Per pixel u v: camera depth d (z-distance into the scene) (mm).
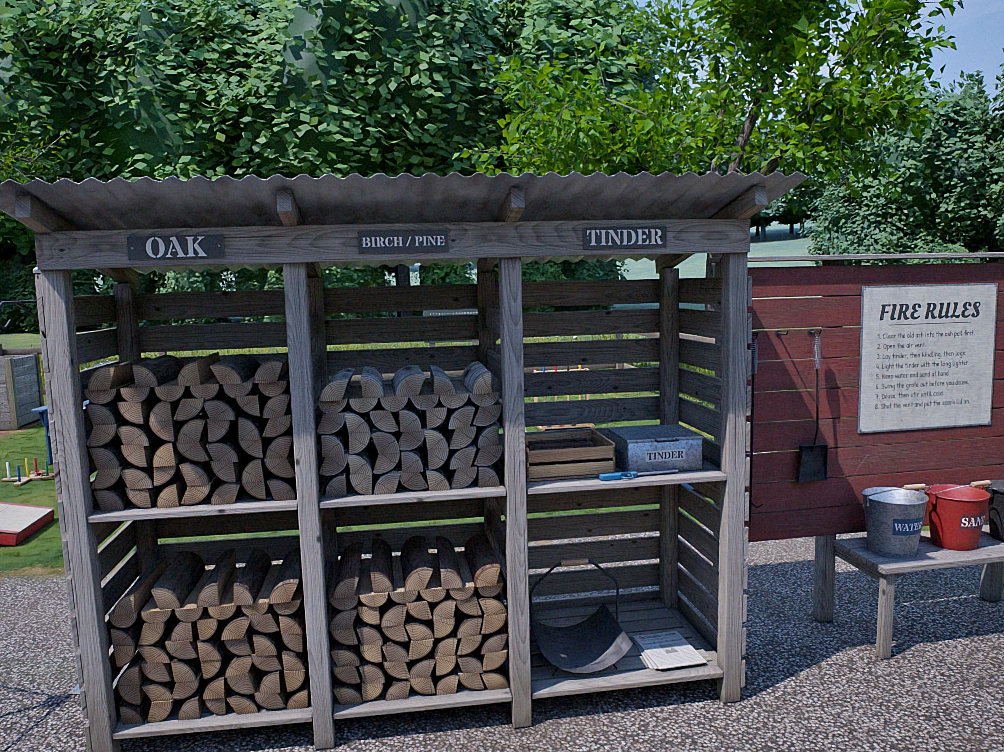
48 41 32178
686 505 3388
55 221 2359
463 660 2787
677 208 2770
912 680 3011
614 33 35821
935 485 3465
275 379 2559
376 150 33348
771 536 3447
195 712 2655
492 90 37037
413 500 2632
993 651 3210
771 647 3340
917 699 2871
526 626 2743
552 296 3348
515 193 2400
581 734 2738
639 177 2438
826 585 3543
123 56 35875
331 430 2617
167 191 2261
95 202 2334
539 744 2685
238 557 3275
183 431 2541
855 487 3483
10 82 32418
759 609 3733
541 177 2353
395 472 2667
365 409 2627
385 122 34020
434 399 2655
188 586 2749
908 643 3320
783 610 3711
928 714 2767
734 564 2839
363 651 2726
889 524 3210
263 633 2691
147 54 33409
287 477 2608
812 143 11323
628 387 3449
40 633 3651
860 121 10421
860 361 3407
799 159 10756
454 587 2742
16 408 9375
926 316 3431
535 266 39027
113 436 2504
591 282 3367
